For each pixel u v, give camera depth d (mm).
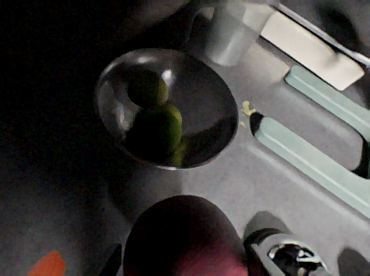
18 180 206
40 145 226
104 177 226
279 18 373
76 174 221
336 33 353
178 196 133
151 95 239
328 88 355
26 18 1486
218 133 257
